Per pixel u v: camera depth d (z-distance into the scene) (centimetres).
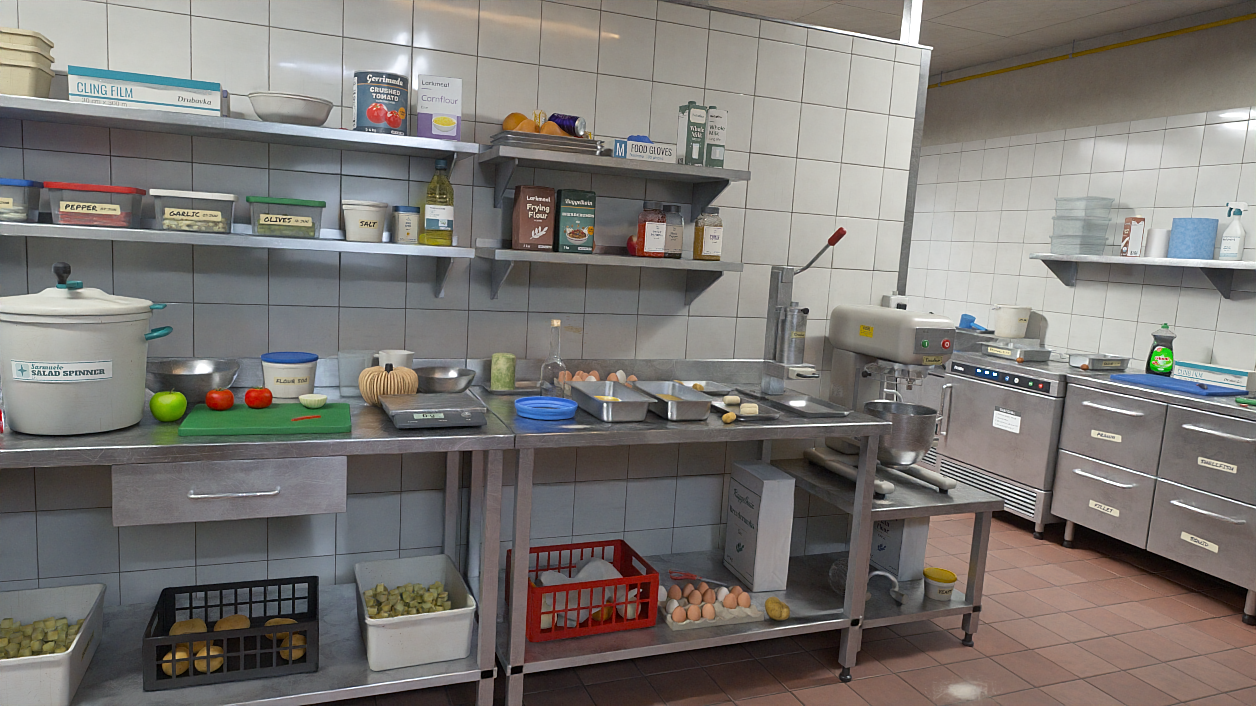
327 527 262.0
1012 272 515.1
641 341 293.1
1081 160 470.2
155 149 229.5
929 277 582.9
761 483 273.0
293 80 239.7
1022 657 287.8
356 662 216.2
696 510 311.8
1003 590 346.7
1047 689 267.0
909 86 319.3
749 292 306.4
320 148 245.1
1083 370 414.7
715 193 275.2
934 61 540.7
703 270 283.0
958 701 256.4
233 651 215.7
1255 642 311.4
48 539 233.8
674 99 284.2
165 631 223.1
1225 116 397.2
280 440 187.6
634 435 219.6
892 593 291.7
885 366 288.0
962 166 554.6
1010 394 423.3
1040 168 496.2
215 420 195.3
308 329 251.2
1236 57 392.8
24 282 222.8
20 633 205.9
